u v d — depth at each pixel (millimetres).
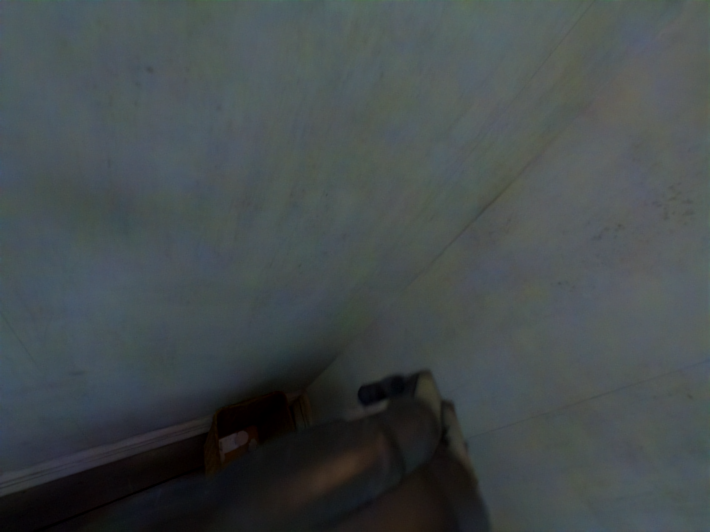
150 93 200
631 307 360
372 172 346
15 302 293
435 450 73
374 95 267
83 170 222
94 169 224
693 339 316
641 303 352
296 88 235
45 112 186
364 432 65
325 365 998
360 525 54
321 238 410
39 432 546
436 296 623
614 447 367
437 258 626
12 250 250
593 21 298
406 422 69
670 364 329
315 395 1096
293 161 290
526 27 273
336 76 240
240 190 292
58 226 249
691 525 311
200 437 995
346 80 246
